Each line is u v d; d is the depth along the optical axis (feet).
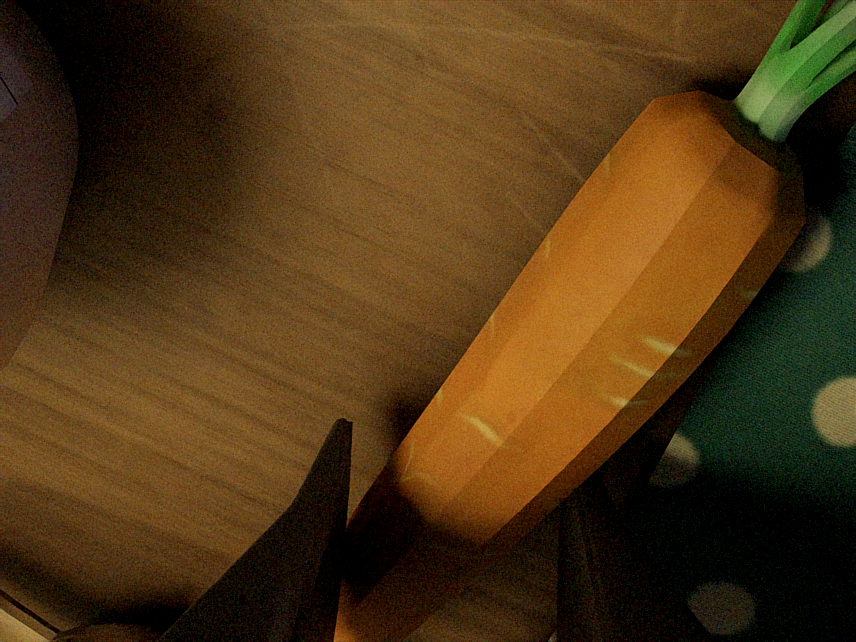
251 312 0.890
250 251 0.869
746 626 0.927
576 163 0.800
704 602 0.922
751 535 0.889
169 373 0.926
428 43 0.782
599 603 0.730
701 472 0.873
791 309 0.808
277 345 0.898
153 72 0.823
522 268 0.839
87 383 0.943
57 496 0.998
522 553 0.941
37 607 1.059
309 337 0.891
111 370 0.934
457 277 0.850
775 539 0.888
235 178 0.847
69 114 0.815
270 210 0.853
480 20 0.770
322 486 0.804
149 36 0.812
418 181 0.825
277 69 0.807
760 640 0.931
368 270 0.859
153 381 0.931
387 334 0.879
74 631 0.978
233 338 0.902
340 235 0.852
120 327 0.916
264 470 0.949
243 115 0.825
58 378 0.946
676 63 0.760
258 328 0.895
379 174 0.827
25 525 1.019
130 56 0.821
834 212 0.774
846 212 0.773
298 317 0.885
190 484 0.968
